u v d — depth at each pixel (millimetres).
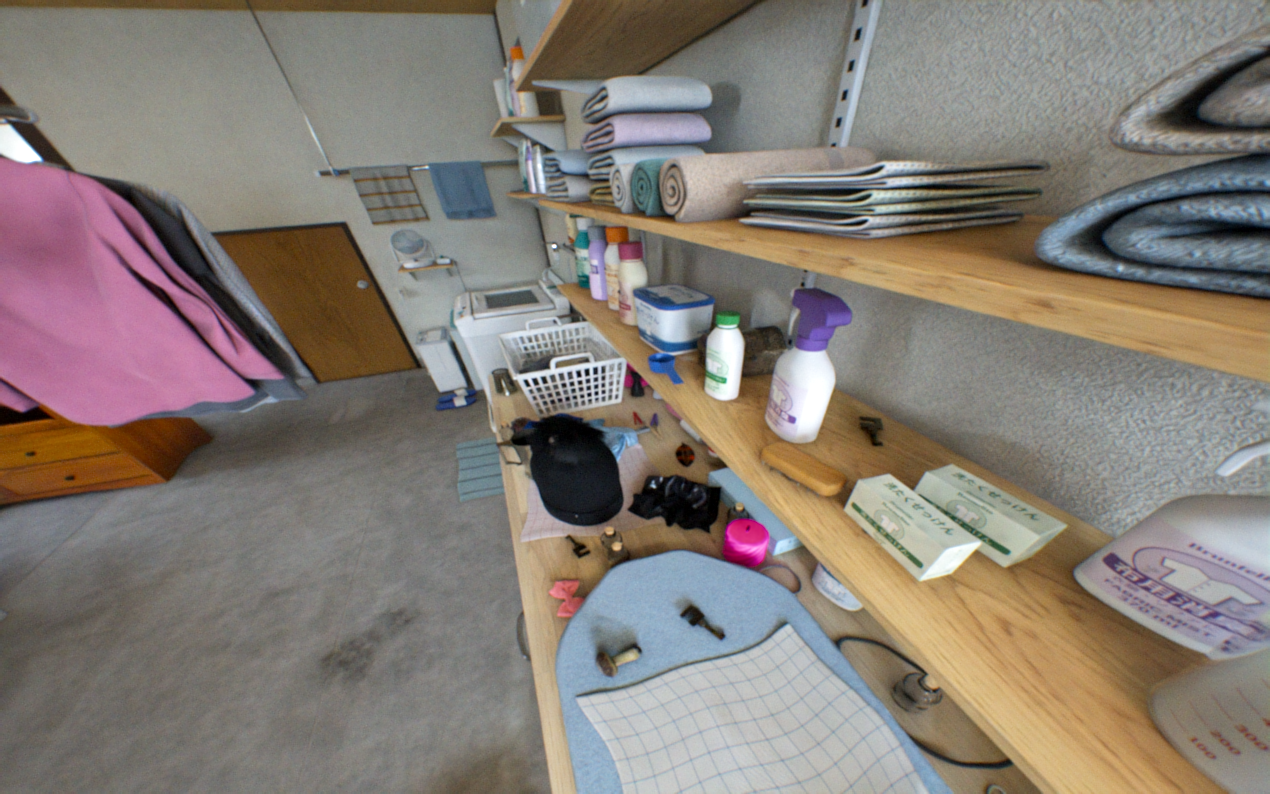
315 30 2126
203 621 1506
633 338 904
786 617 591
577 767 456
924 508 353
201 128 2238
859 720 476
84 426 1967
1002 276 193
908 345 528
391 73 2305
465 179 2415
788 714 486
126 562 1777
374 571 1660
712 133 773
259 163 2392
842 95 494
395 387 3186
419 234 2712
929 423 535
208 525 1950
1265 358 124
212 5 1950
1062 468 411
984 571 355
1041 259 218
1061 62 326
